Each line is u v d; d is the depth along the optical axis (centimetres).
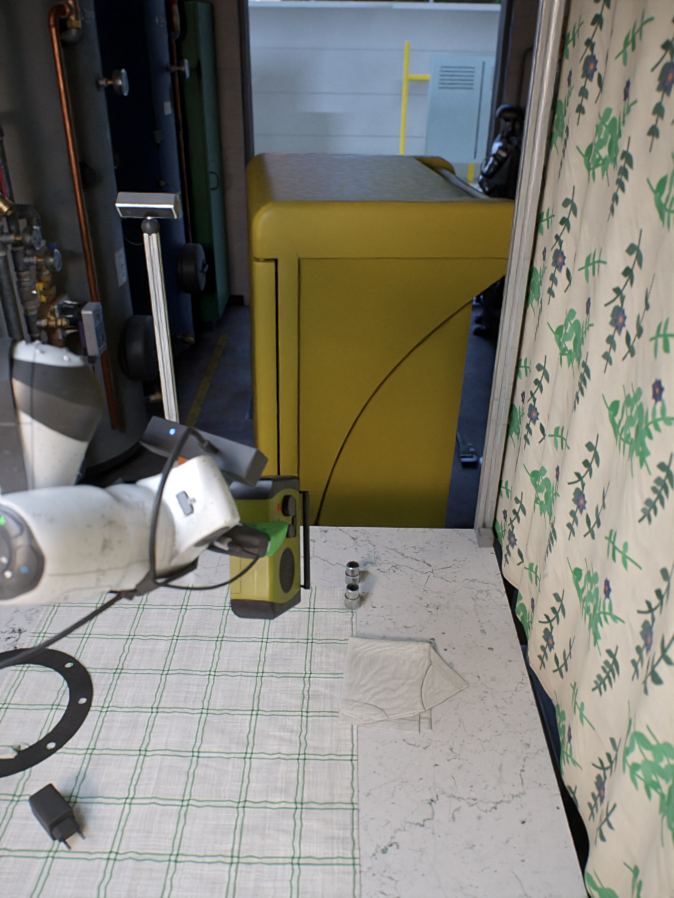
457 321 191.6
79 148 241.5
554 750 169.6
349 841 87.7
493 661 113.7
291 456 201.4
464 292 185.9
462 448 326.8
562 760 96.2
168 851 86.2
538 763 97.7
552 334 107.0
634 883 73.3
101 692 107.1
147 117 337.2
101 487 300.1
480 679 110.5
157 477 61.1
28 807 90.8
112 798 92.1
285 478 81.2
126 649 114.7
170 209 108.4
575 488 94.8
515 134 442.4
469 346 440.8
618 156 79.9
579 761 90.4
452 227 175.5
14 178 230.5
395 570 132.8
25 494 51.2
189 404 367.9
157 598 125.1
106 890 82.0
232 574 78.0
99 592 55.0
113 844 86.8
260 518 77.1
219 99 436.8
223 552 67.2
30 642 115.6
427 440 208.7
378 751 99.1
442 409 204.3
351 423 200.5
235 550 66.0
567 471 96.2
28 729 101.1
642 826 71.9
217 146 436.1
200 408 364.2
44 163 233.5
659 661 66.1
